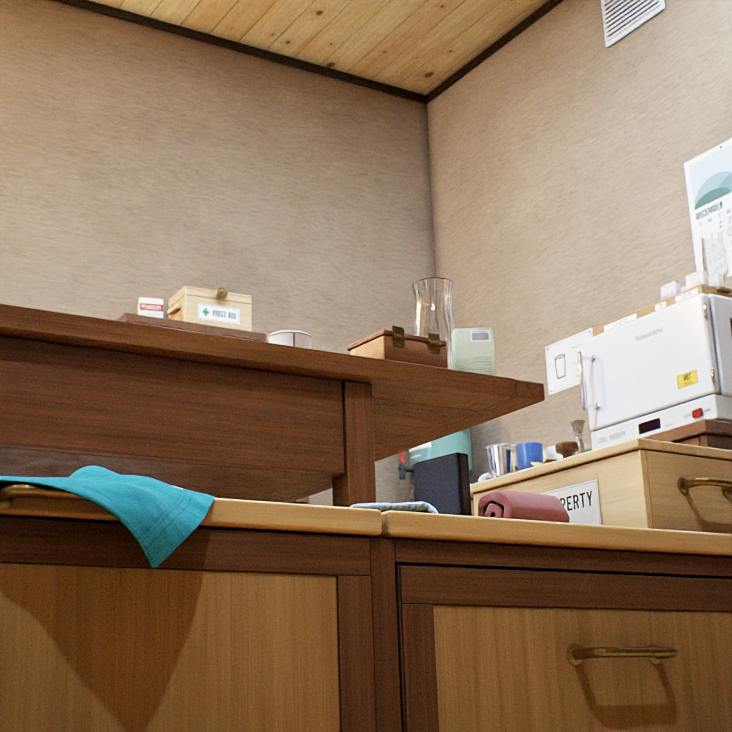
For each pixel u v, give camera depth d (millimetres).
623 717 1117
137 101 3805
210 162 3889
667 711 1147
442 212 4278
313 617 975
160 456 1473
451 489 1289
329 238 4060
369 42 4088
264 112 4054
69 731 851
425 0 3861
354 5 3874
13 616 851
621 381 2847
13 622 850
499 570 1083
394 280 4160
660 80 3413
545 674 1082
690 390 2658
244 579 952
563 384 3609
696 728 1160
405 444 2035
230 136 3956
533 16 3943
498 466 3157
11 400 1394
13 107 3575
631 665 1138
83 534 891
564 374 3611
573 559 1135
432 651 1023
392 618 1015
